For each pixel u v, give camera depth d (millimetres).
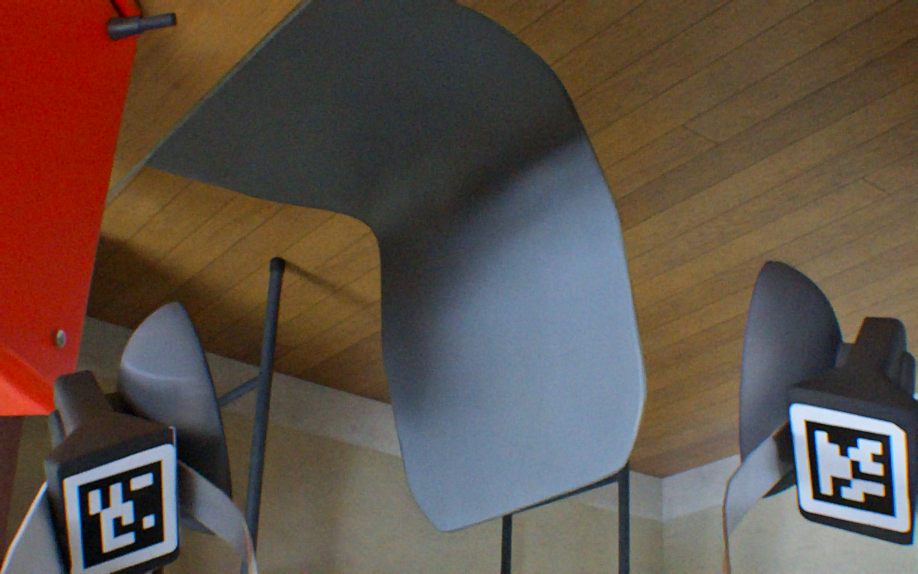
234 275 2527
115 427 180
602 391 1075
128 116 682
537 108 1152
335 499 2989
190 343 200
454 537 3156
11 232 471
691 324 2660
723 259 2388
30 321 481
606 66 1849
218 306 2664
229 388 2898
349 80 1146
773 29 1744
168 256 2460
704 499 3474
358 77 1141
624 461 1048
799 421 180
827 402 175
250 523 2224
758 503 3329
